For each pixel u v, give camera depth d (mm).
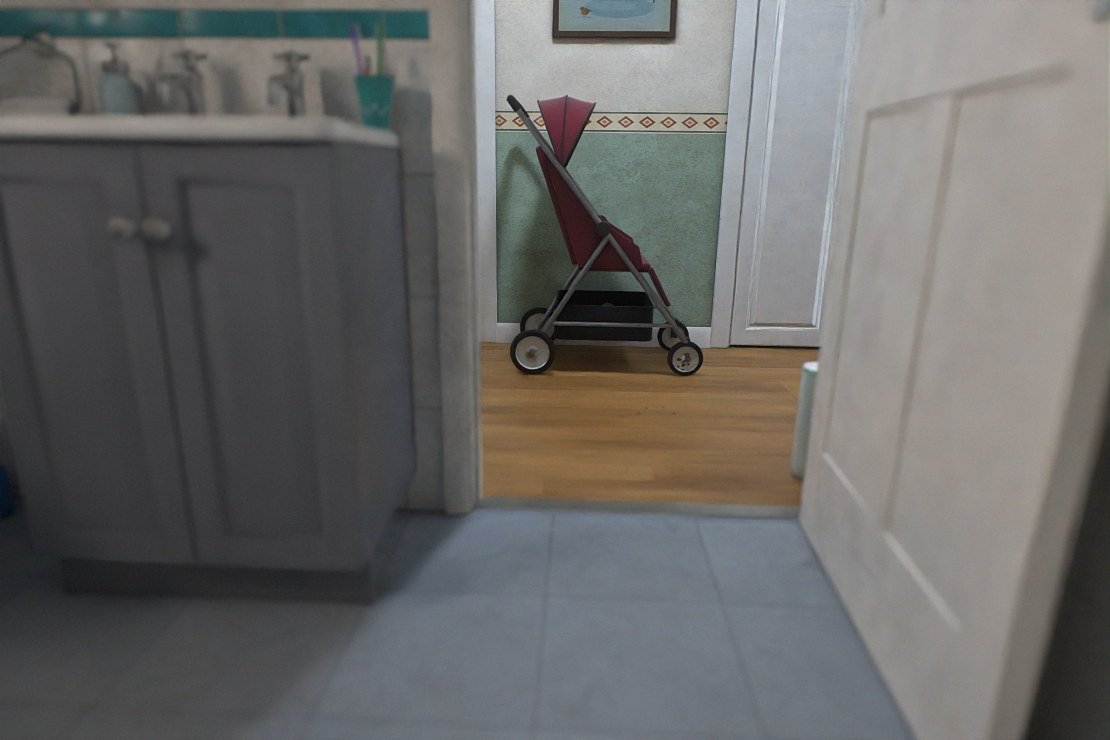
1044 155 759
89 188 1065
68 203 1069
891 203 1164
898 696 1059
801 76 2912
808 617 1281
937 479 973
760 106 2951
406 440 1528
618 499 1732
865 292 1266
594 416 2316
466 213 1464
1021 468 771
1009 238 820
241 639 1201
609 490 1780
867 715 1051
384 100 1341
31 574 1383
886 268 1176
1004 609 793
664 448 2056
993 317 847
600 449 2042
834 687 1107
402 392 1482
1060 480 727
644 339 2776
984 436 858
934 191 1000
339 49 1385
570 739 999
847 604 1285
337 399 1136
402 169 1436
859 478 1264
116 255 1093
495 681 1110
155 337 1120
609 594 1343
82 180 1061
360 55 1386
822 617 1281
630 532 1574
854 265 1327
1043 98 764
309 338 1114
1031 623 776
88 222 1076
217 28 1385
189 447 1172
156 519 1223
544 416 2310
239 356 1124
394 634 1219
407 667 1139
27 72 1425
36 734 996
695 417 2319
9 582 1356
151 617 1256
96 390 1152
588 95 2969
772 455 2015
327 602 1304
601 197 3085
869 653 1187
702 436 2153
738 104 2938
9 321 1124
